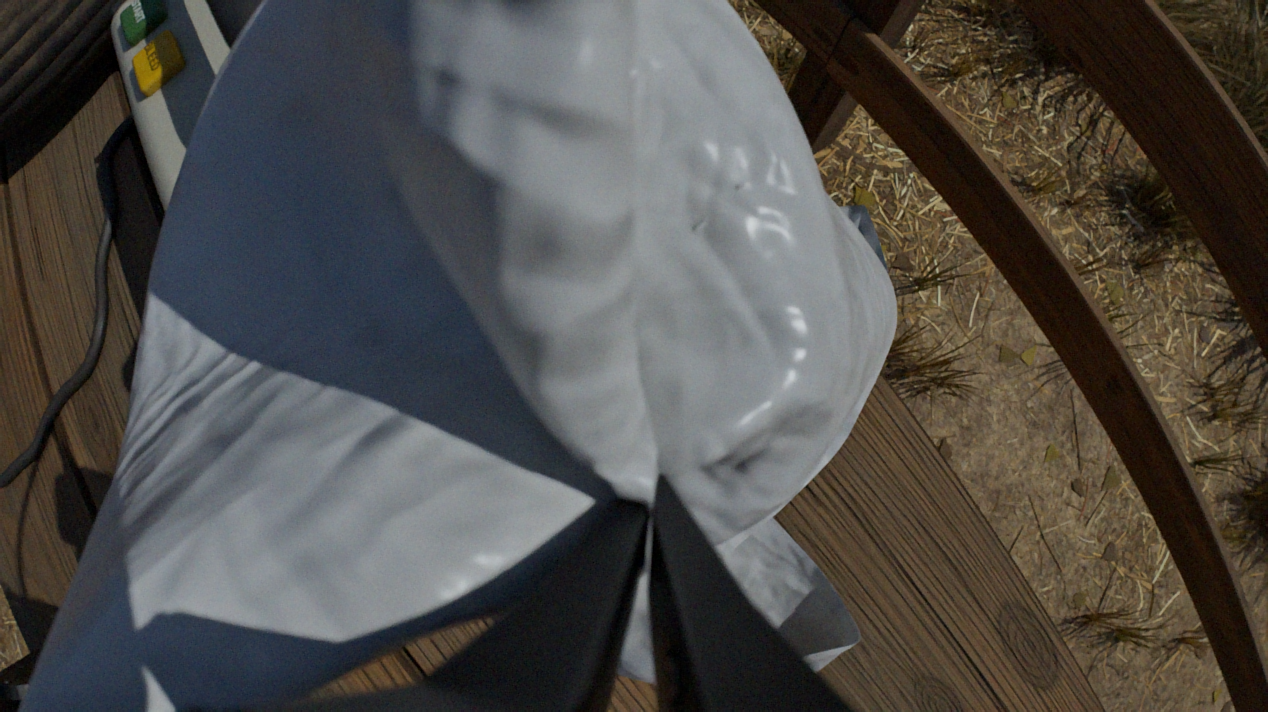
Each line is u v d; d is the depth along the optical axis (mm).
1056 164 1290
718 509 136
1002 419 1153
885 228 1226
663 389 113
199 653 59
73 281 277
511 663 57
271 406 99
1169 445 701
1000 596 262
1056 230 1251
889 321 233
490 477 88
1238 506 1125
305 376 106
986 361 1177
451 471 86
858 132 1271
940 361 1112
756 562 262
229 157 124
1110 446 1149
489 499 85
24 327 270
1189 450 1153
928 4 1373
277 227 129
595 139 55
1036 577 1086
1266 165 371
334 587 68
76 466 258
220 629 61
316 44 107
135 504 83
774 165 119
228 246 128
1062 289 768
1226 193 434
